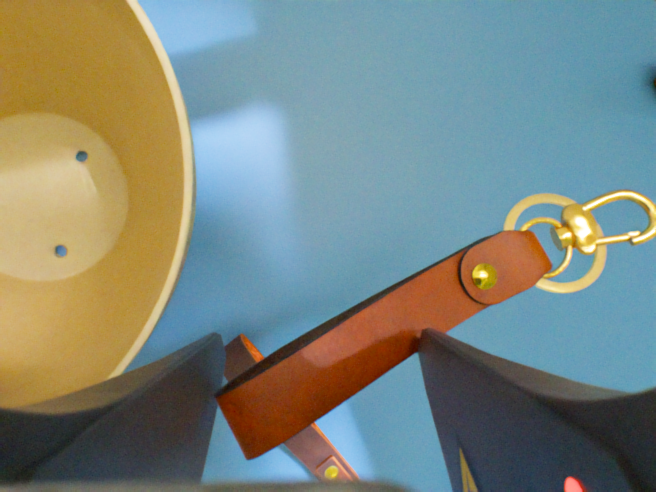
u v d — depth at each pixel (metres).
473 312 0.156
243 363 0.240
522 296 0.287
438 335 0.128
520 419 0.078
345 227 0.271
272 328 0.267
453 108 0.277
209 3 0.257
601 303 0.294
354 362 0.139
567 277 0.290
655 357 0.300
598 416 0.059
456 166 0.279
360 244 0.273
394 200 0.274
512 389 0.080
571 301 0.291
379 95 0.271
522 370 0.090
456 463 0.114
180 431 0.104
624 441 0.054
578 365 0.293
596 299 0.293
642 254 0.296
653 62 0.293
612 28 0.289
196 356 0.115
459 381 0.108
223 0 0.258
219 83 0.259
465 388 0.104
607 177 0.292
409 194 0.275
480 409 0.096
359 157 0.271
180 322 0.261
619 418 0.055
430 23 0.274
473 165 0.280
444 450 0.123
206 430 0.125
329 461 0.261
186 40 0.256
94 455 0.068
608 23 0.289
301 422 0.130
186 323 0.261
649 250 0.297
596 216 0.291
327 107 0.268
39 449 0.057
